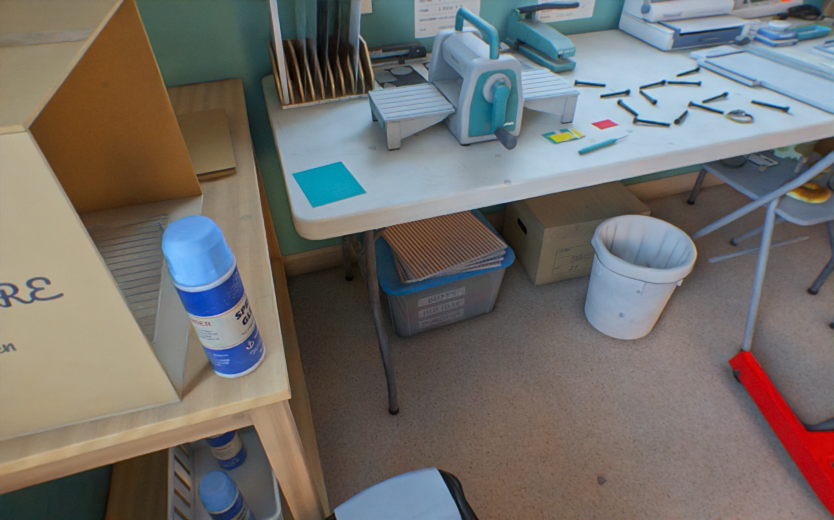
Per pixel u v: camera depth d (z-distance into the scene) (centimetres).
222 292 52.0
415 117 98.8
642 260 163.3
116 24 70.7
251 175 96.3
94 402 54.3
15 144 35.9
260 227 83.3
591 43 150.6
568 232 164.7
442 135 106.9
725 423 135.7
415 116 98.7
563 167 95.5
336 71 118.6
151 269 72.4
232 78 137.7
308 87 123.7
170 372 60.4
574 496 121.9
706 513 118.1
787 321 162.8
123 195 87.0
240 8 127.7
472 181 92.5
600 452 130.3
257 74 139.0
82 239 41.8
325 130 110.3
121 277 73.9
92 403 54.3
